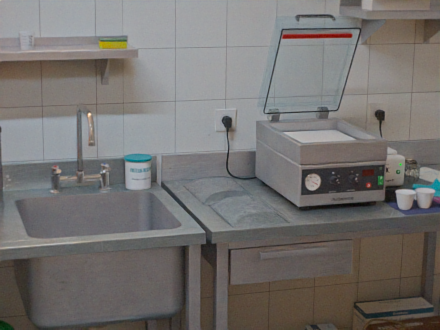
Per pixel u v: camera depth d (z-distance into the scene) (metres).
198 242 3.090
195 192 3.560
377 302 4.004
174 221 3.259
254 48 3.733
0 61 3.452
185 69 3.668
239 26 3.694
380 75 3.924
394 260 4.148
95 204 3.527
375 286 4.150
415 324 3.836
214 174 3.771
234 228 3.133
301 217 3.267
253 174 3.822
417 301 4.021
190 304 3.154
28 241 2.964
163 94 3.665
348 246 3.300
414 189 3.634
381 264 4.133
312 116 3.874
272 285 3.996
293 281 4.022
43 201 3.466
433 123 4.050
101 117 3.613
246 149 3.820
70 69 3.536
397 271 4.166
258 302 3.995
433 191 3.402
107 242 2.997
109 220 3.557
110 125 3.630
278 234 3.170
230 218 3.242
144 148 3.692
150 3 3.569
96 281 3.068
